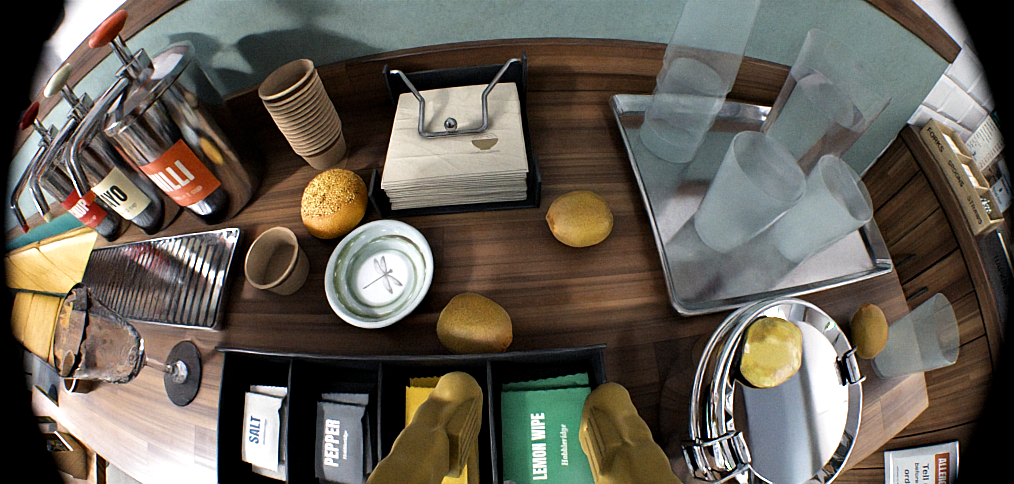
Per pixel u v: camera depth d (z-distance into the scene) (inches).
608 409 4.96
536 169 11.52
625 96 14.85
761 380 6.15
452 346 9.06
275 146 14.99
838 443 5.20
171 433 8.14
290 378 7.89
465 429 4.43
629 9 12.52
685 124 14.81
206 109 9.59
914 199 16.33
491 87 12.40
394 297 10.74
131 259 11.47
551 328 10.53
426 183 11.43
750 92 15.39
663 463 3.63
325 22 11.89
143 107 6.83
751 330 6.57
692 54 13.69
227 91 13.63
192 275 11.46
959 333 10.73
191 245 11.76
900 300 9.88
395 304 10.59
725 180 13.17
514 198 12.52
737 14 11.97
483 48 13.58
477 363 8.48
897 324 9.35
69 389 6.95
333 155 13.59
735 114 15.20
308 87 10.58
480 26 13.25
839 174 13.36
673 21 12.85
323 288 11.28
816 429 5.52
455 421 4.50
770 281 10.89
